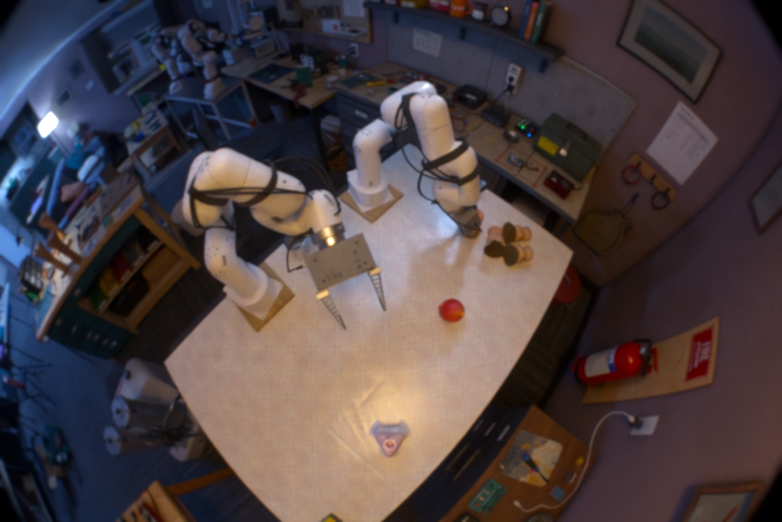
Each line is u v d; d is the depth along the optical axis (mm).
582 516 454
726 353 316
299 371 711
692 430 305
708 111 447
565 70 924
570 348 1534
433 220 946
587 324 1533
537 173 1090
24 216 2152
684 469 240
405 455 603
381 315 790
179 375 681
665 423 436
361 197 910
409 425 642
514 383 1486
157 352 1543
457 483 742
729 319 357
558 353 1555
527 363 1540
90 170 2026
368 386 694
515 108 1295
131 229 1192
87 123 2268
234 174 376
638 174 972
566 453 659
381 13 1338
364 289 828
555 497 574
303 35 1922
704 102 442
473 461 798
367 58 1739
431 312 792
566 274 1541
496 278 840
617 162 1038
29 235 2041
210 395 661
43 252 725
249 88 2292
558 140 1024
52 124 1508
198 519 973
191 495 1063
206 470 1181
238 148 1844
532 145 1189
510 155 1093
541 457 665
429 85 586
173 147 2524
